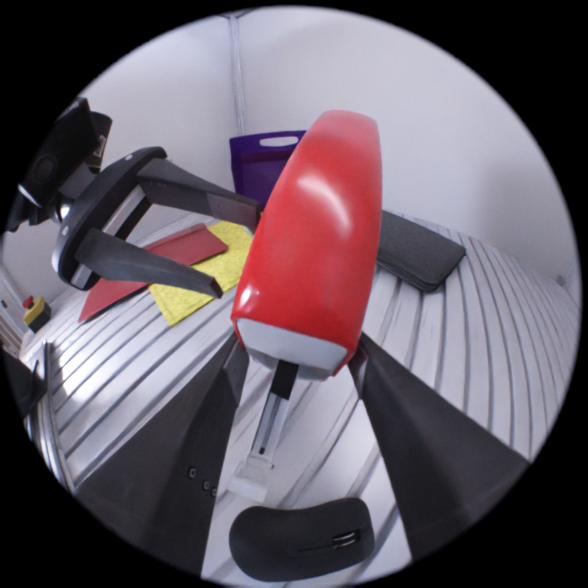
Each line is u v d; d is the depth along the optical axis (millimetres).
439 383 160
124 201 99
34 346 193
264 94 513
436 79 219
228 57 394
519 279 275
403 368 54
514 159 219
